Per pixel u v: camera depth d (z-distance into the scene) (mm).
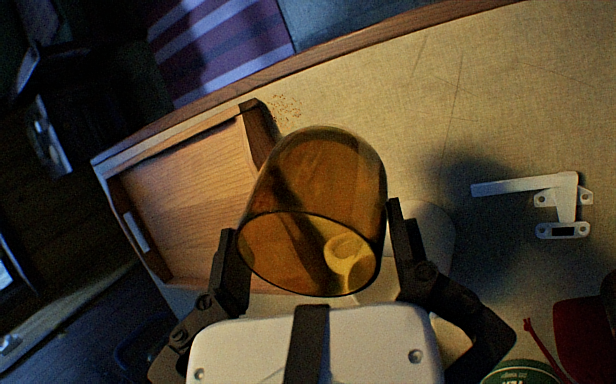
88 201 1986
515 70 231
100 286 1583
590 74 203
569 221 248
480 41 234
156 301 1224
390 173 325
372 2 1048
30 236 1654
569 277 279
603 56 193
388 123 303
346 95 310
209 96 387
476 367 118
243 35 1325
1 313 1438
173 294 679
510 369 339
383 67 281
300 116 343
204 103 395
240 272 186
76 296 1572
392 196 336
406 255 149
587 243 258
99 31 1344
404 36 261
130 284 1476
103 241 2044
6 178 1565
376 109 303
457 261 333
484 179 283
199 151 424
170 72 1607
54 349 1108
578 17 190
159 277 594
